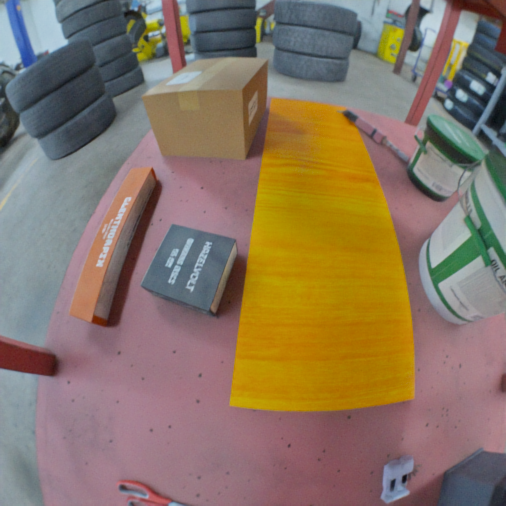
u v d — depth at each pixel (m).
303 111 0.679
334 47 1.125
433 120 0.373
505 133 1.152
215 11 1.032
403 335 0.309
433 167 0.412
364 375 0.281
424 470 0.169
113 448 0.202
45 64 0.443
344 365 0.291
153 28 2.083
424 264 0.355
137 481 0.176
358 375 0.282
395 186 0.493
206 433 0.239
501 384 0.217
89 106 0.862
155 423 0.239
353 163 0.529
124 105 1.263
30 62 1.237
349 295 0.350
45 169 0.913
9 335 0.417
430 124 0.366
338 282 0.362
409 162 0.516
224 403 0.265
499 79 0.735
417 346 0.297
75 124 0.836
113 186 0.486
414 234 0.417
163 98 0.384
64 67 0.550
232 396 0.270
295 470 0.208
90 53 0.663
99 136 1.025
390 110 1.232
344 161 0.531
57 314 0.312
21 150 1.205
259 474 0.205
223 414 0.256
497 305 0.194
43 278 0.551
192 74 0.436
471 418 0.200
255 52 1.555
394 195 0.476
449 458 0.167
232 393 0.273
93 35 0.815
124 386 0.264
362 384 0.274
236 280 0.364
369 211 0.444
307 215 0.433
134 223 0.406
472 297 0.234
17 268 0.563
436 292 0.315
